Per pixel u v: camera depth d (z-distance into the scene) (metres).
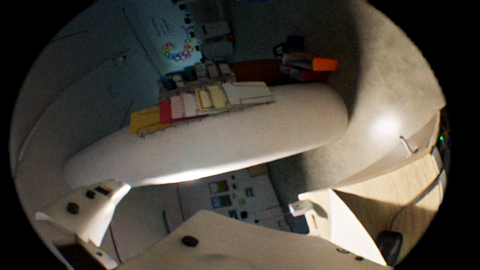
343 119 0.935
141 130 0.882
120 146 0.970
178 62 8.089
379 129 0.596
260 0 0.621
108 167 0.974
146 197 3.293
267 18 1.033
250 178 5.972
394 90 0.329
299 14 0.569
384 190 0.089
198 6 2.552
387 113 0.473
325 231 0.251
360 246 0.059
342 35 0.425
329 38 0.570
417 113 0.203
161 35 5.346
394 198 0.067
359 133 0.840
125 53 3.180
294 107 0.918
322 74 0.916
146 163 0.976
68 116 1.310
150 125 0.902
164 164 0.991
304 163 2.222
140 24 3.624
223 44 3.184
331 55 0.709
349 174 1.075
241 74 1.430
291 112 0.918
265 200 5.285
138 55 4.236
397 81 0.266
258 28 1.446
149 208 3.161
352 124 0.899
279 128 0.936
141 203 2.952
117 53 2.682
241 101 0.855
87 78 1.690
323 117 0.922
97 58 1.800
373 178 0.114
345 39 0.435
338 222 0.171
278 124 0.928
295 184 2.944
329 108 0.908
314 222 0.321
